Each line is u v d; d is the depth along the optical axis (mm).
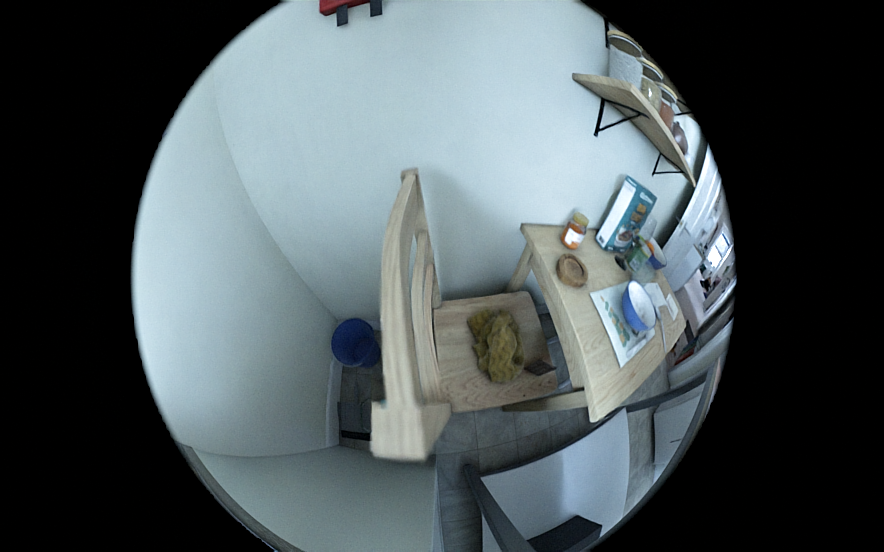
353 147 346
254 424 252
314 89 205
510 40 144
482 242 625
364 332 1007
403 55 190
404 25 127
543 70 188
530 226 542
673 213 386
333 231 534
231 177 254
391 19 109
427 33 149
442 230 575
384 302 143
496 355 496
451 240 610
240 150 231
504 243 632
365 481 316
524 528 206
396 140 350
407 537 96
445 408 261
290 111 224
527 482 385
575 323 329
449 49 182
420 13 102
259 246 433
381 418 91
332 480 267
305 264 634
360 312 957
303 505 104
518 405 621
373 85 237
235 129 174
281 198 401
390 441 82
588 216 524
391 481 343
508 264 726
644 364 219
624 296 302
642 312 283
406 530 116
